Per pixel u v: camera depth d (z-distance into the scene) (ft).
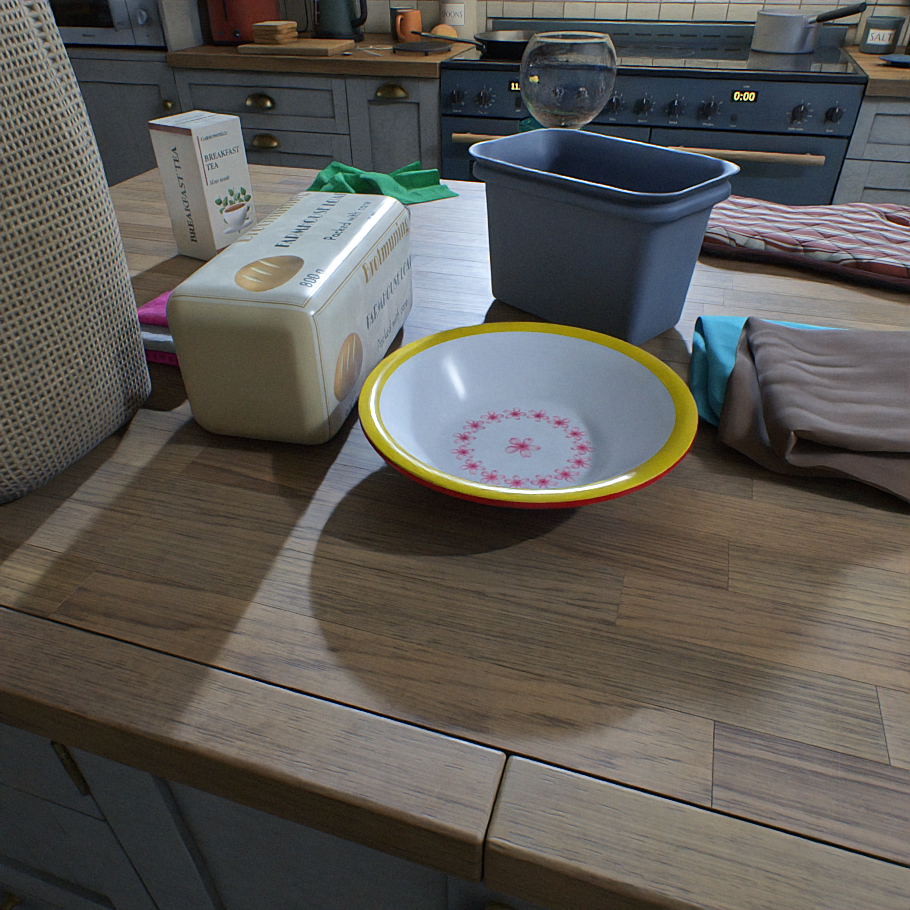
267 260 1.593
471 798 0.984
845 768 1.014
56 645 1.205
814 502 1.483
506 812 0.968
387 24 8.365
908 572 1.320
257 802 1.081
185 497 1.519
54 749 1.446
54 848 1.994
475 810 0.971
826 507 1.470
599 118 6.429
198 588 1.307
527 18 7.895
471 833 0.947
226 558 1.369
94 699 1.119
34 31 1.280
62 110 1.336
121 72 7.657
